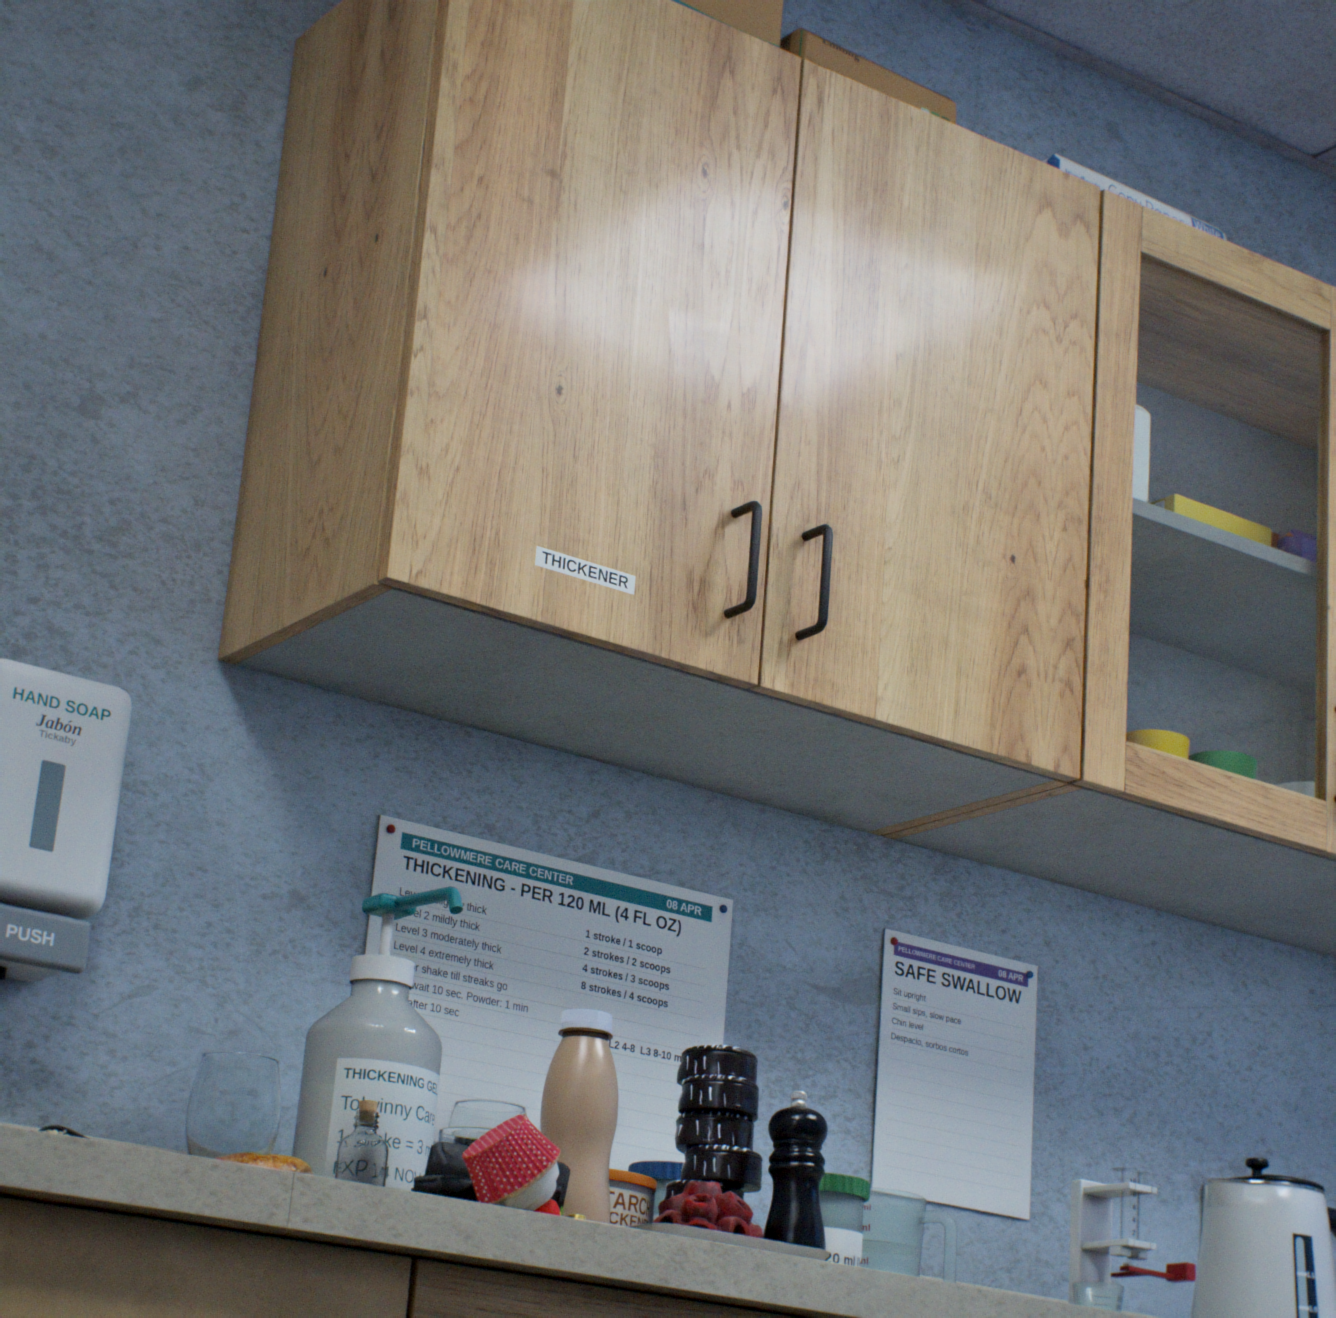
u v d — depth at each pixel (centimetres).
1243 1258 300.3
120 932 267.3
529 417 265.5
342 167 281.4
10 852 252.6
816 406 285.4
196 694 276.8
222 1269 200.7
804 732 286.3
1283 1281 298.5
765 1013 306.5
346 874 281.8
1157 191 368.1
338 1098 236.3
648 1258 216.0
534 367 267.0
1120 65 365.8
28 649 268.2
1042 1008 328.4
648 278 276.8
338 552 262.1
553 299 269.9
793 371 284.6
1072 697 296.5
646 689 277.1
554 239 271.5
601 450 269.3
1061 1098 327.2
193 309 285.6
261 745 279.6
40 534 271.3
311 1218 201.3
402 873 284.8
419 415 258.7
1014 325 303.1
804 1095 249.8
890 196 297.0
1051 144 359.1
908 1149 312.9
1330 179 387.6
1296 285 329.5
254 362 288.2
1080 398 306.3
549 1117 227.5
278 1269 203.0
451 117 267.7
